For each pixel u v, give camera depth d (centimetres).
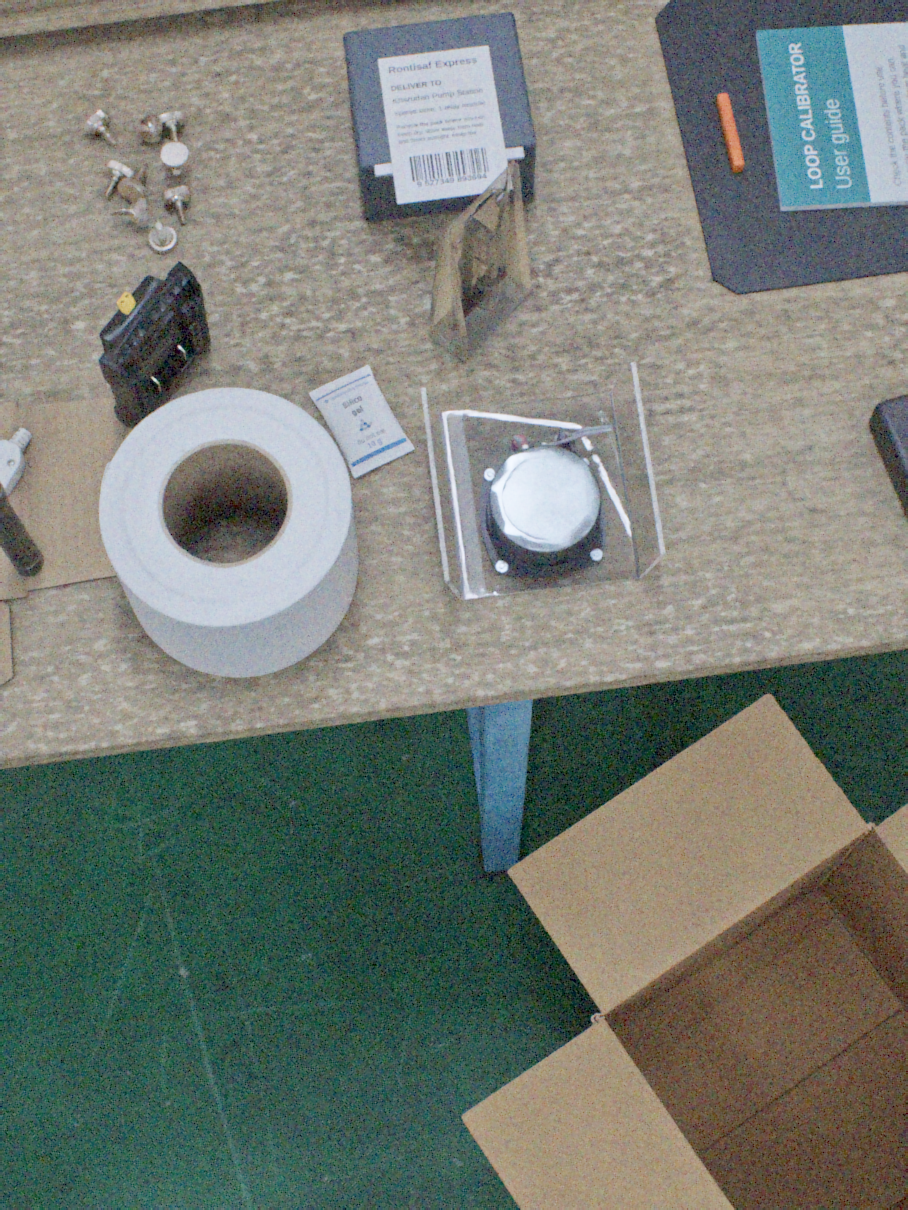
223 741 201.5
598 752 200.4
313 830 198.2
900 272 128.7
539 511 118.0
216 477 118.2
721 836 166.7
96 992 193.0
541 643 120.5
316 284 129.3
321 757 200.7
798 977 191.4
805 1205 184.0
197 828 198.4
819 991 190.9
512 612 121.2
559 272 129.2
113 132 133.6
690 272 129.0
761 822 167.1
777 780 168.3
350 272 129.5
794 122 131.8
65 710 119.6
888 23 135.2
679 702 202.0
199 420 114.2
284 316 128.5
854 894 183.8
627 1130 158.1
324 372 127.0
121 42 136.1
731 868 165.9
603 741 200.8
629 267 129.2
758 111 132.9
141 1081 189.9
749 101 133.1
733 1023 190.0
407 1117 188.4
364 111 125.0
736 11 135.7
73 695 119.9
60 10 133.6
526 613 121.2
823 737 200.5
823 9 135.6
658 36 135.4
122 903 196.0
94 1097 189.5
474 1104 188.7
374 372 127.0
